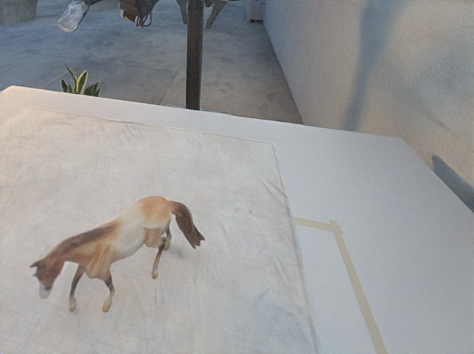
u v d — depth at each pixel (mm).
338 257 399
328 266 387
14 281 357
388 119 891
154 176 540
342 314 333
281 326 320
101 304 336
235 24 5154
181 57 3238
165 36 4158
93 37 3991
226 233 430
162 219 341
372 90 996
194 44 1010
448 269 387
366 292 357
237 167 571
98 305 335
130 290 351
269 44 3887
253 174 553
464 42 608
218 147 632
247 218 456
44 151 602
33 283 356
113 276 366
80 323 318
